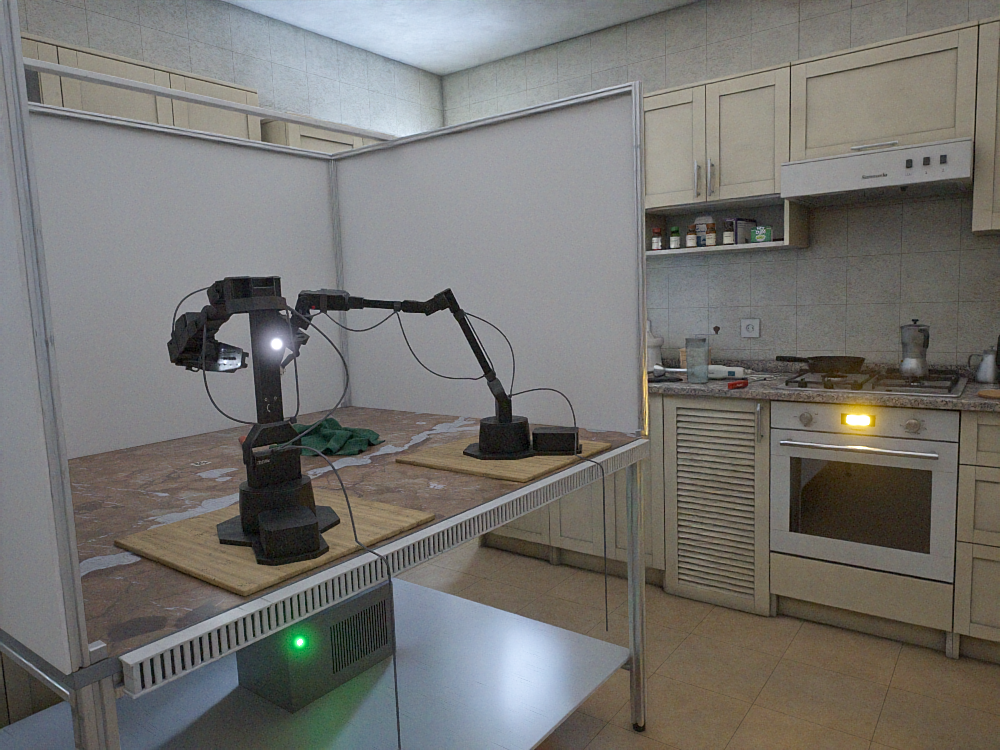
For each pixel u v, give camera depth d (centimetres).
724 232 297.7
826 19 289.5
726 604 282.7
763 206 311.7
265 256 243.2
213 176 226.8
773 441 264.0
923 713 208.9
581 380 209.2
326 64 344.9
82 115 193.4
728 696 221.6
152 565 111.9
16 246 73.7
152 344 213.0
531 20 334.3
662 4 321.6
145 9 273.5
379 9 314.7
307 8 310.6
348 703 185.8
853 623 260.1
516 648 211.2
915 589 241.1
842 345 299.9
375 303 170.4
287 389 252.5
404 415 247.0
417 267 244.6
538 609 288.0
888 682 225.8
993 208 237.3
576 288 206.7
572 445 172.5
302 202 254.7
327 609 191.3
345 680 195.8
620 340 199.8
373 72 369.8
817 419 253.8
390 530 121.1
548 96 371.7
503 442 173.1
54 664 80.9
